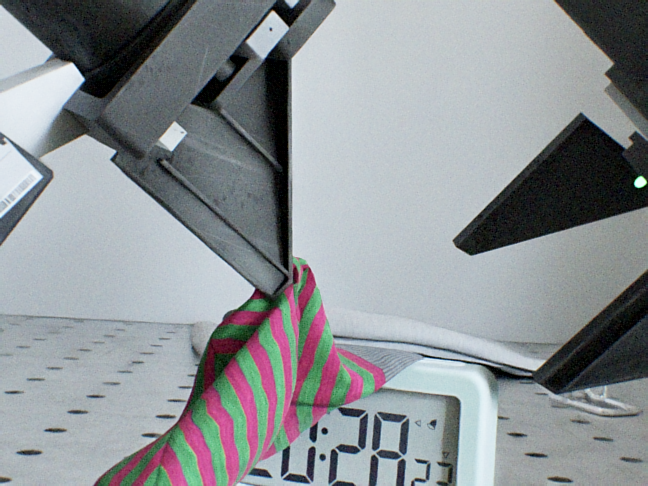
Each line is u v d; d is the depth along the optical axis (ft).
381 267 3.620
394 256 3.620
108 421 1.902
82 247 3.595
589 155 1.364
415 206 3.618
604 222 3.634
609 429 2.103
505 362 2.722
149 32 1.040
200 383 1.313
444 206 3.621
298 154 3.605
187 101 1.002
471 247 1.408
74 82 1.075
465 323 3.631
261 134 1.210
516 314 3.634
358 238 3.616
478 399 1.266
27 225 3.590
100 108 0.976
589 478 1.670
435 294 3.626
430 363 1.327
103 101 0.983
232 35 1.008
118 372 2.500
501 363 2.726
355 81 3.604
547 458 1.800
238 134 1.197
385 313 3.624
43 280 3.595
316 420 1.298
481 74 3.614
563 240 3.632
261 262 1.246
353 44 3.601
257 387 1.185
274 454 1.319
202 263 3.606
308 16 1.036
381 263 3.620
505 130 3.620
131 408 2.039
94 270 3.598
